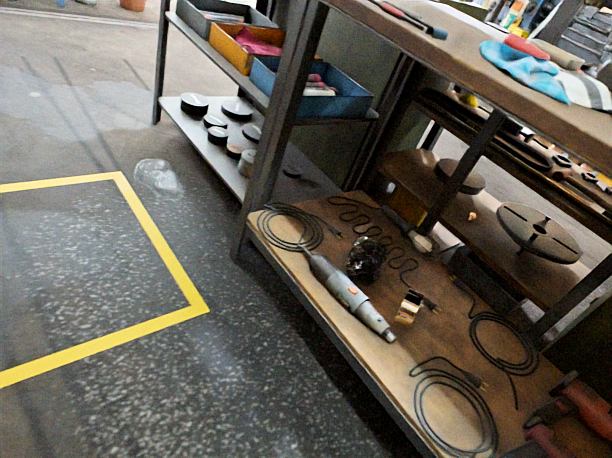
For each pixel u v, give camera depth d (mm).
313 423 1015
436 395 958
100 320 1045
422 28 699
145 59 2294
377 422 1070
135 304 1111
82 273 1132
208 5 1617
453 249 1807
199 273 1261
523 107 576
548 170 1280
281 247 1170
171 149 1713
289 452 945
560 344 1201
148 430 889
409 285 1214
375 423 1067
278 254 1153
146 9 2924
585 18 3034
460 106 1484
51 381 902
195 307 1162
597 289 1934
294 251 1177
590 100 658
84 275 1129
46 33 2157
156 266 1229
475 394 996
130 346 1018
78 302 1063
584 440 994
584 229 2408
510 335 1200
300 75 1057
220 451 902
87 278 1125
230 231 1447
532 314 1629
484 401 981
